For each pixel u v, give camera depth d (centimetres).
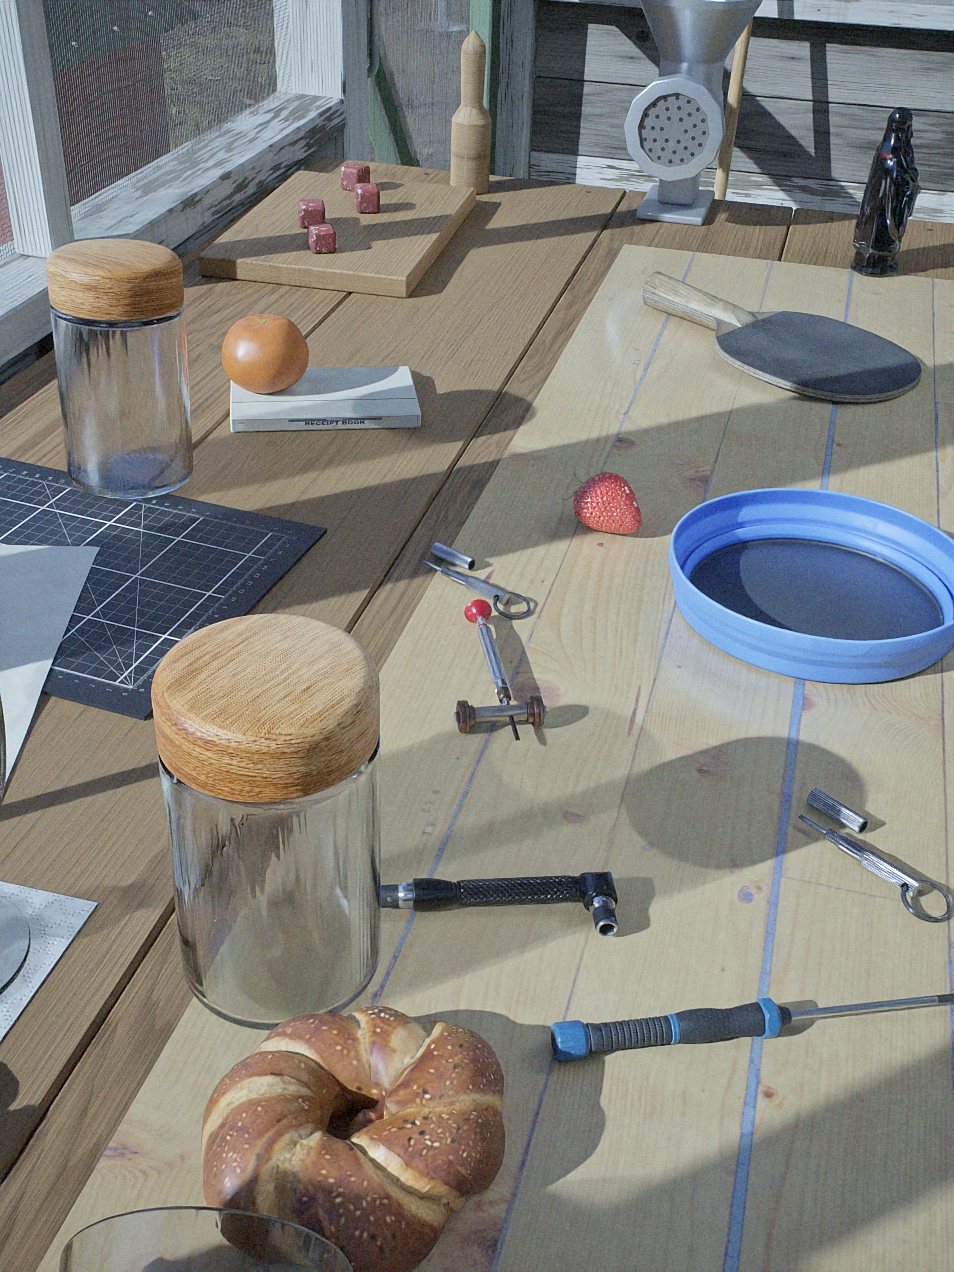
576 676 77.0
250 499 93.0
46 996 56.9
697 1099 53.6
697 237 143.8
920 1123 53.1
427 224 137.8
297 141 160.5
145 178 140.9
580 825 66.6
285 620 52.8
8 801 66.8
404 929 60.5
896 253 134.2
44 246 118.9
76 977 57.8
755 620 81.7
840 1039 56.3
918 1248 48.8
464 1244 48.3
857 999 58.1
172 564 85.1
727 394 110.2
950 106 255.4
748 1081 54.4
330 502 93.1
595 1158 51.3
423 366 113.1
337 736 48.3
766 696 76.0
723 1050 55.6
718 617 77.5
